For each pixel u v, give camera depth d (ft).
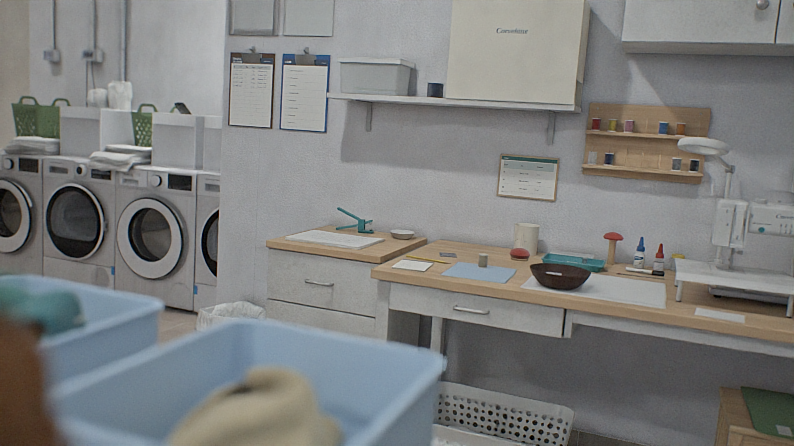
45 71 17.227
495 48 7.736
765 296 6.382
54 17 16.932
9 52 18.084
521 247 8.124
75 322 2.781
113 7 16.222
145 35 15.961
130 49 16.165
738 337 5.723
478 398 8.212
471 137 8.636
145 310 2.986
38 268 14.666
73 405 2.128
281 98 9.566
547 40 7.515
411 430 2.321
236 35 9.754
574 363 8.451
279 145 9.683
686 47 7.116
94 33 16.517
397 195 9.093
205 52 15.394
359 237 8.458
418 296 6.692
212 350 2.793
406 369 2.696
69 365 2.620
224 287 10.290
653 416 8.165
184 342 2.615
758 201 6.225
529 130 8.357
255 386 2.570
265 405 2.316
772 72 7.333
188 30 15.502
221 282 10.301
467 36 7.840
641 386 8.181
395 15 8.841
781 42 6.484
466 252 8.094
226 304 9.919
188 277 13.199
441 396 9.160
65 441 1.198
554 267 6.813
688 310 5.974
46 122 15.390
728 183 7.448
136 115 14.530
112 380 2.275
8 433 1.023
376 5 8.924
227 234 10.170
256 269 10.046
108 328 2.791
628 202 8.017
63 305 2.721
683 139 6.608
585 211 8.210
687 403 8.007
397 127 8.992
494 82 7.780
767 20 6.508
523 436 8.759
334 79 9.258
